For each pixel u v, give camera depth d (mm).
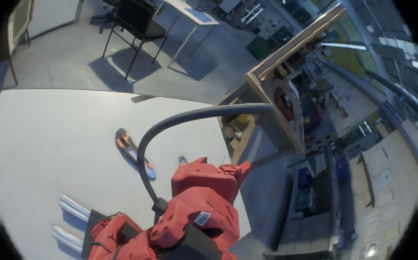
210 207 104
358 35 4471
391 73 3293
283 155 904
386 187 685
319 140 3046
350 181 1489
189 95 1778
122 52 1440
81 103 346
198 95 1875
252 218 1471
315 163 3976
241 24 5419
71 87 914
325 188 1906
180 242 68
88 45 1162
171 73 1770
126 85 1309
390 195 529
